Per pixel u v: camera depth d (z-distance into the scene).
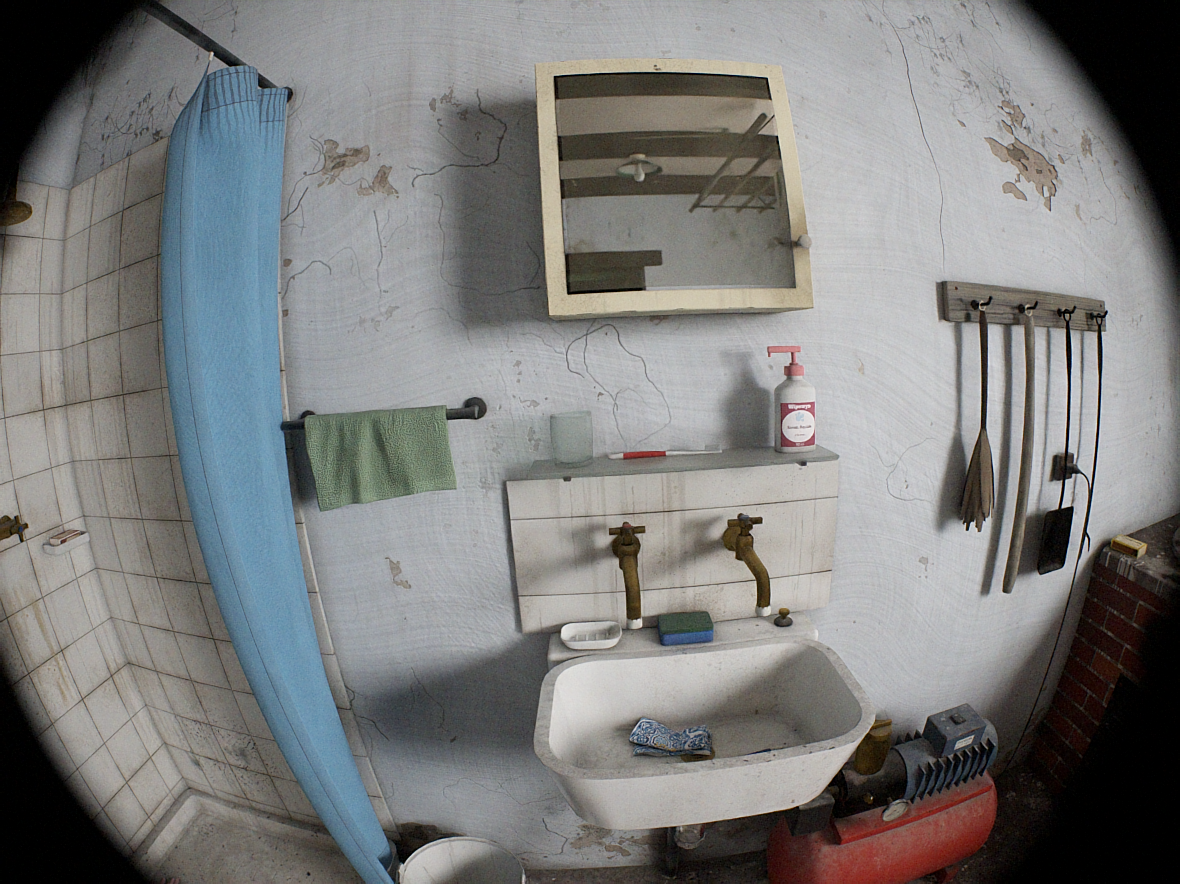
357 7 0.854
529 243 0.934
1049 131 0.839
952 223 0.899
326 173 0.915
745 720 0.894
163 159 0.891
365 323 0.960
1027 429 0.905
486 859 1.039
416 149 0.908
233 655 1.073
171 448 0.995
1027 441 0.907
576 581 1.015
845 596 1.025
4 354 0.744
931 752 0.856
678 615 0.999
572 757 0.796
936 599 1.024
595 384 0.970
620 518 0.994
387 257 0.941
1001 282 0.912
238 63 0.678
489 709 1.081
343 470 0.912
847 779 0.865
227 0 0.835
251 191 0.732
